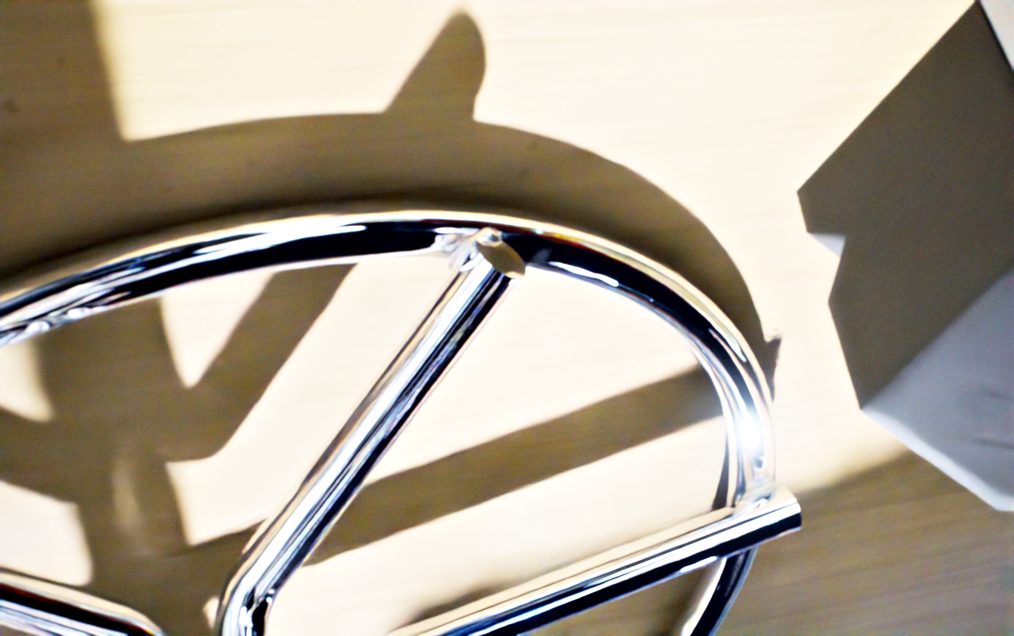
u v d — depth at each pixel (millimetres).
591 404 288
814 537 342
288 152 229
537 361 276
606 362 283
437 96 233
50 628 251
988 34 77
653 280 263
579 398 286
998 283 69
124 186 223
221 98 220
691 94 250
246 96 221
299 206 233
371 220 235
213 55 215
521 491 297
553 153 248
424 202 240
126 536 267
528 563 311
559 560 314
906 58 262
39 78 208
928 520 354
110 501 260
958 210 72
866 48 257
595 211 259
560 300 269
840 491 334
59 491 255
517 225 246
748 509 306
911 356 71
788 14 247
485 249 240
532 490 298
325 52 221
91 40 207
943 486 347
